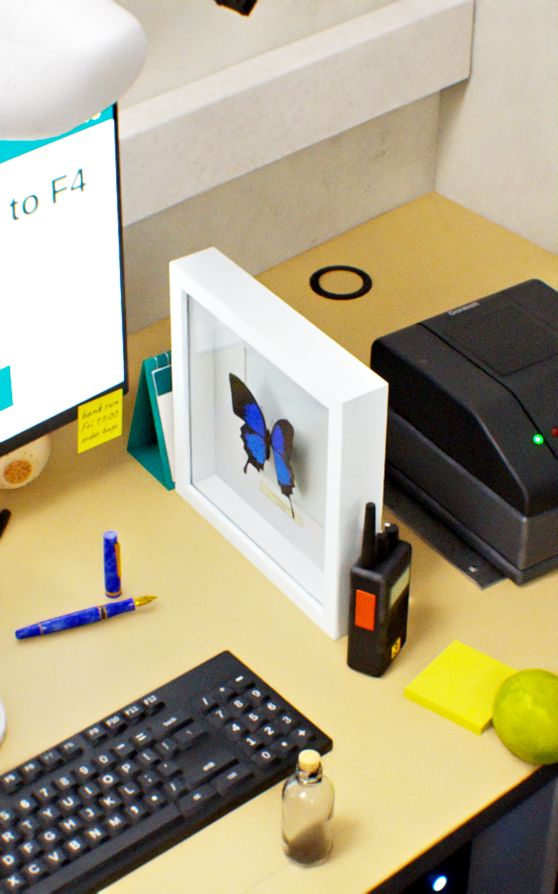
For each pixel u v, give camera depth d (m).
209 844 1.573
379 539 1.663
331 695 1.707
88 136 1.693
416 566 1.841
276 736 1.647
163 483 1.930
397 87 2.178
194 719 1.661
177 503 1.908
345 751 1.655
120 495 1.917
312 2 2.096
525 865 1.862
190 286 1.755
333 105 2.120
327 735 1.655
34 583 1.815
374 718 1.686
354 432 1.637
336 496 1.669
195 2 1.981
